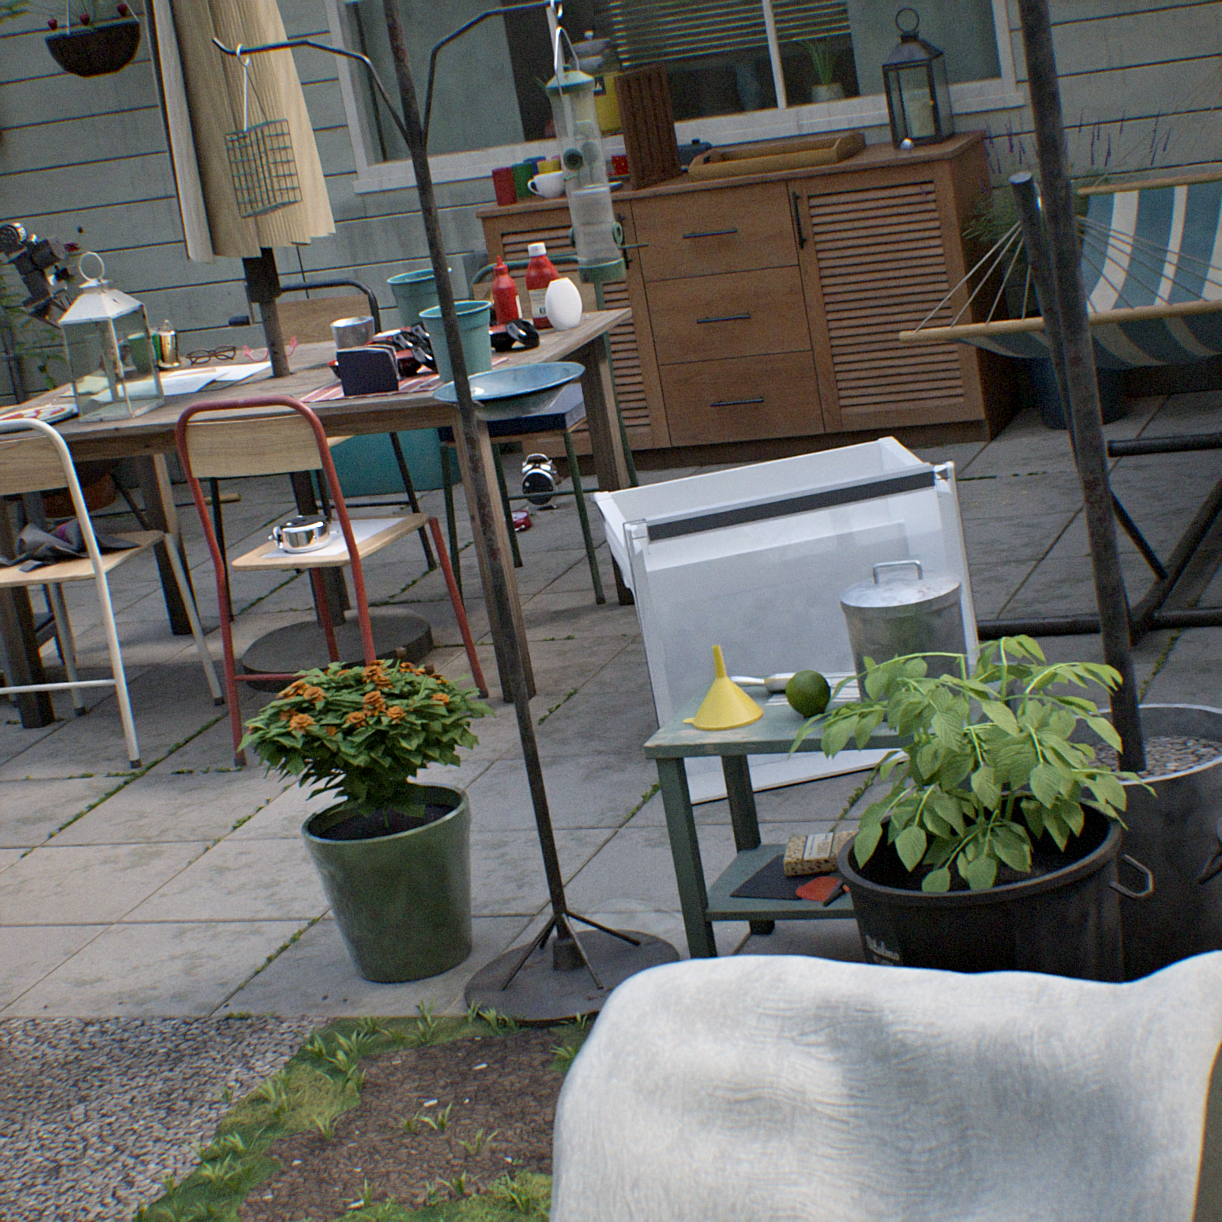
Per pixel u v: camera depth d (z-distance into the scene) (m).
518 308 7.044
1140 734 4.438
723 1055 2.233
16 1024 5.118
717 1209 2.148
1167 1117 2.018
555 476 8.435
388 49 9.276
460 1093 4.494
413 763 4.870
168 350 7.383
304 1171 4.315
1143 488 7.490
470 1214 4.081
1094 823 4.154
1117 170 8.399
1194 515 7.137
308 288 7.878
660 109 8.543
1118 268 7.408
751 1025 2.271
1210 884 4.354
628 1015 2.277
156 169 9.541
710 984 2.302
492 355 6.747
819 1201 2.158
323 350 7.280
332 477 6.124
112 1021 5.051
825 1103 2.207
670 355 8.595
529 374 4.862
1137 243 7.524
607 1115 2.186
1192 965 2.179
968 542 7.257
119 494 9.875
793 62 11.235
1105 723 3.936
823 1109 2.204
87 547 6.492
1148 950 4.378
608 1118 2.184
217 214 6.744
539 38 11.583
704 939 4.636
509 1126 4.345
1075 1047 2.102
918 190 8.173
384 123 9.388
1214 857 4.076
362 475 9.107
